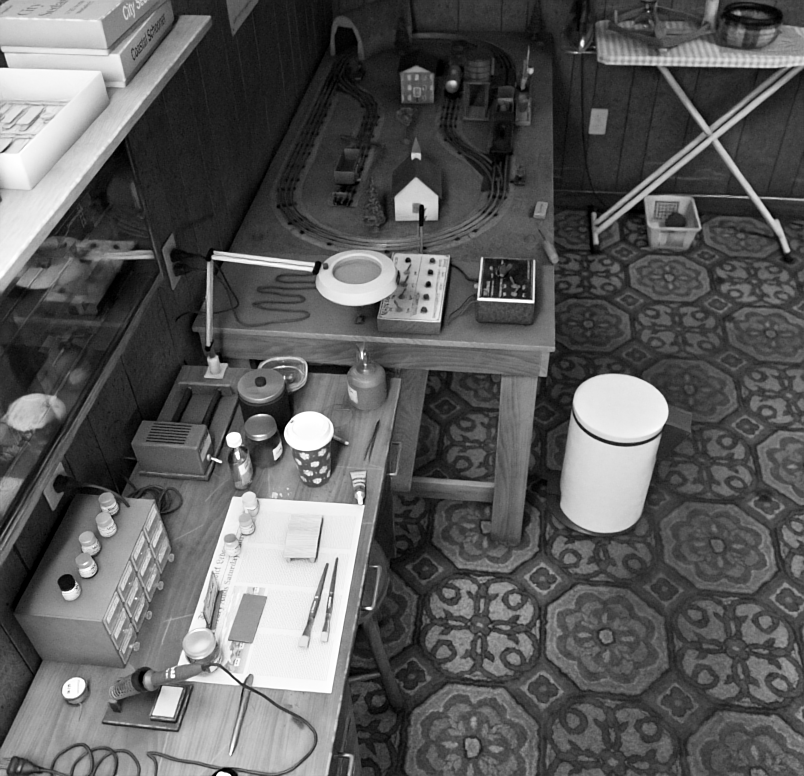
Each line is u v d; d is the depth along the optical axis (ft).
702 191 12.506
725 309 10.957
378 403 6.182
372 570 6.344
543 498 8.738
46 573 4.635
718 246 12.019
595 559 8.165
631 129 11.992
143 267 5.178
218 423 6.051
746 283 11.356
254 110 8.239
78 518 4.912
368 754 6.841
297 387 6.291
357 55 10.751
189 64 6.533
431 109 9.565
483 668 7.364
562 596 7.873
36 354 4.216
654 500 8.677
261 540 5.347
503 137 8.326
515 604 7.825
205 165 7.011
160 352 6.323
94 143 3.600
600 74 11.517
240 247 7.600
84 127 3.676
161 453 5.572
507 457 7.512
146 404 6.129
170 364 6.531
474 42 10.893
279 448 5.775
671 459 9.082
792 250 11.893
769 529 8.368
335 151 8.891
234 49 7.547
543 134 9.039
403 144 8.963
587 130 12.082
